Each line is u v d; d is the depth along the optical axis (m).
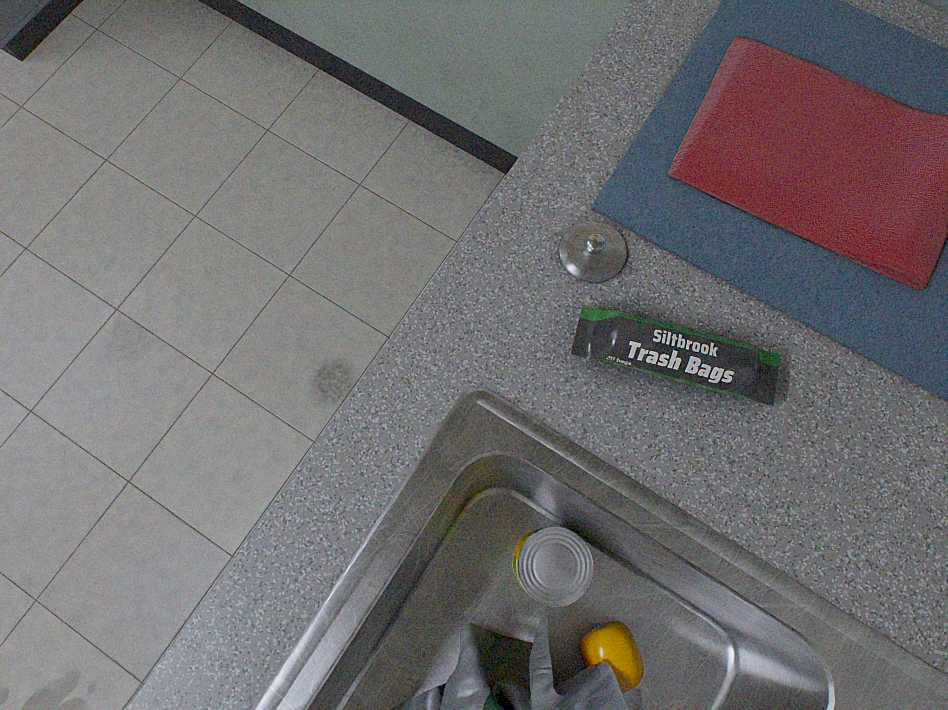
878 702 0.550
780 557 0.585
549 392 0.627
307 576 0.582
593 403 0.624
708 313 0.648
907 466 0.606
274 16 1.713
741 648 0.703
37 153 1.743
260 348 1.591
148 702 0.554
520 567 0.649
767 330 0.643
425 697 0.669
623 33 0.741
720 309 0.650
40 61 1.823
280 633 0.569
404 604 0.733
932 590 0.577
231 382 1.568
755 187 0.673
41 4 1.784
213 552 1.460
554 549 0.653
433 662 0.718
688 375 0.591
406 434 0.616
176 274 1.645
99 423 1.542
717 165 0.678
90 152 1.743
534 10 1.171
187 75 1.809
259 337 1.599
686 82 0.716
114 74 1.811
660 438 0.614
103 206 1.699
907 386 0.627
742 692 0.680
